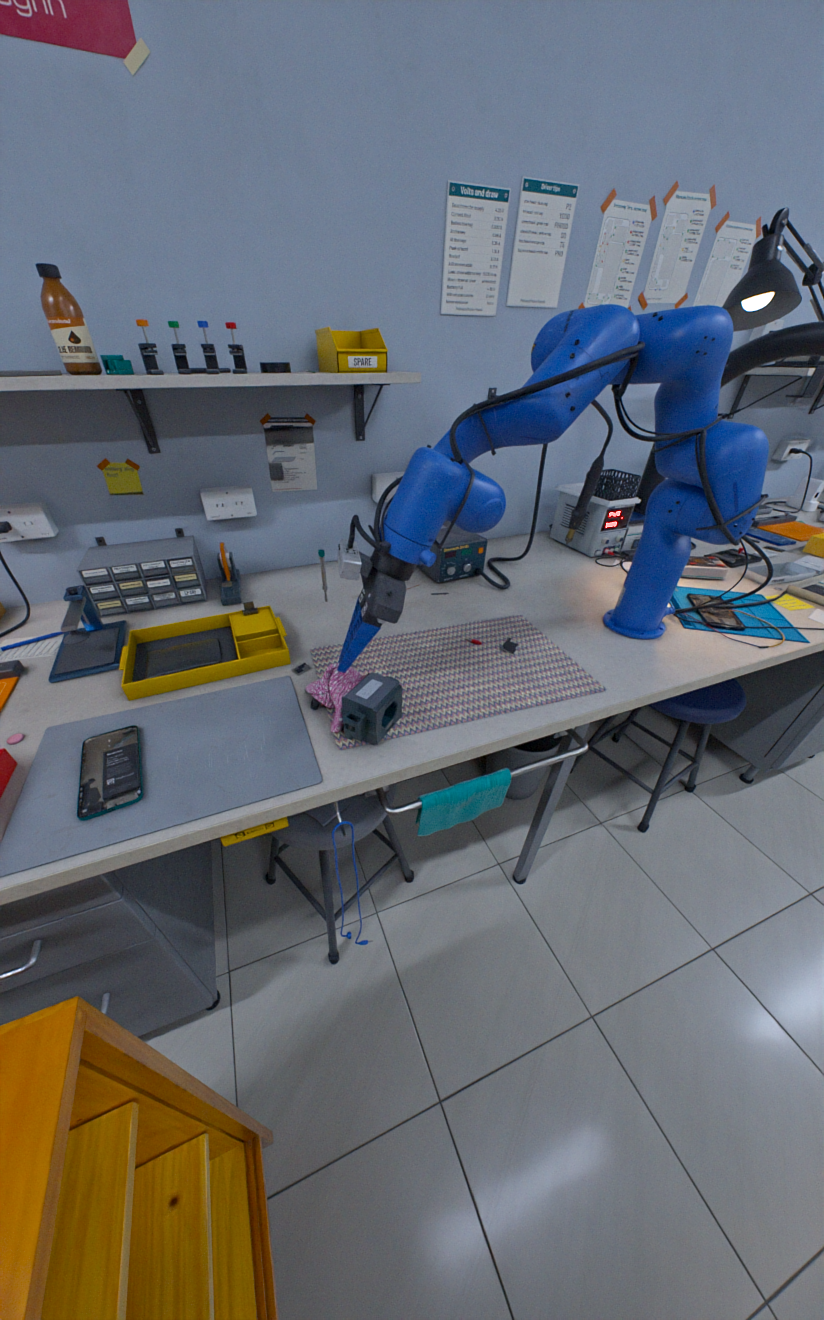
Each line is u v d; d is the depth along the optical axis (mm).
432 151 837
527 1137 837
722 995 1024
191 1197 550
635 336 522
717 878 1255
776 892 1221
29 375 710
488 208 916
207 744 651
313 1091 891
